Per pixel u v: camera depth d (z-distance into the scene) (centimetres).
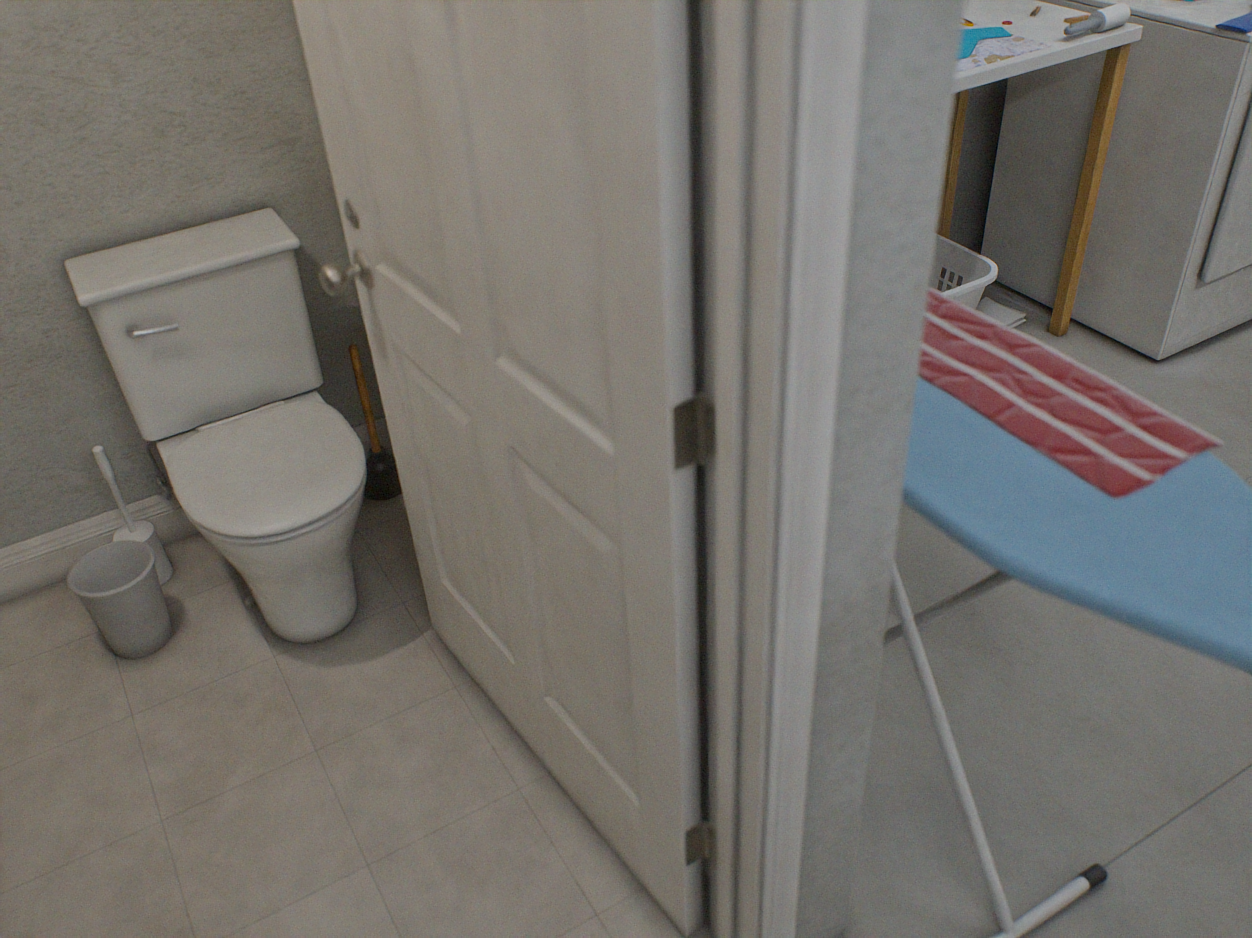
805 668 129.2
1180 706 213.8
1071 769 203.5
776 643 124.9
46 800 211.4
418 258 161.0
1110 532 125.3
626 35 96.8
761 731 134.8
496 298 144.4
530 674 194.6
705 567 149.4
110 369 245.1
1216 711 212.3
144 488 263.8
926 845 192.5
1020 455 138.0
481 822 201.6
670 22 93.5
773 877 153.7
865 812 198.6
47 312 232.1
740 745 142.2
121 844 202.3
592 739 181.3
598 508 141.8
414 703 225.8
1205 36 266.2
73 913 191.4
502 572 185.2
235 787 211.2
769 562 118.0
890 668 226.0
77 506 257.4
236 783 212.0
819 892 166.9
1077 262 313.1
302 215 249.8
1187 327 309.8
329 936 185.1
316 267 257.9
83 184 223.1
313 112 239.4
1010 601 239.6
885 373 111.8
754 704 133.8
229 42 223.7
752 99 91.5
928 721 214.4
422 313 168.2
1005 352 157.2
